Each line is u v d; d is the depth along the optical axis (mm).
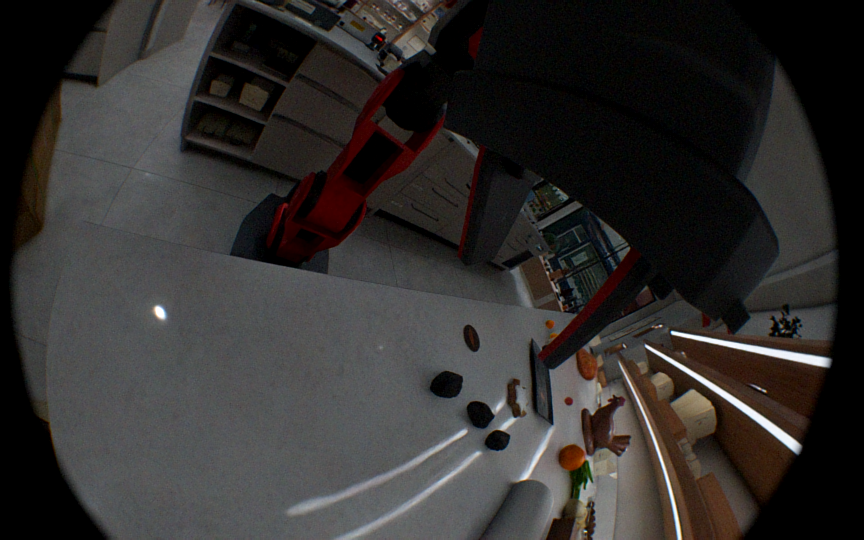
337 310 149
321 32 540
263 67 603
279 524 53
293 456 82
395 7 2296
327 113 911
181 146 664
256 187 1053
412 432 144
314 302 138
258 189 1061
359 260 1465
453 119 70
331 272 1256
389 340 171
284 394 97
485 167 79
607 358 1999
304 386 108
